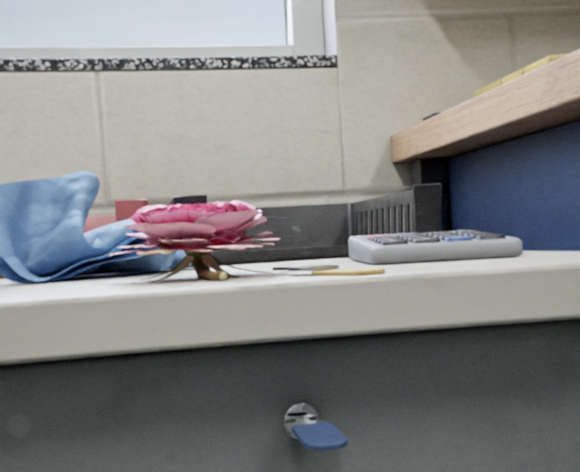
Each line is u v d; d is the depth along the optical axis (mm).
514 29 1208
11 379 397
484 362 438
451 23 1190
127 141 1109
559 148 826
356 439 425
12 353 366
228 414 414
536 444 442
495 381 439
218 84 1131
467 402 436
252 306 385
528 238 901
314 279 400
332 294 392
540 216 872
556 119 791
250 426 416
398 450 429
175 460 409
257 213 472
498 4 1202
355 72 1164
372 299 395
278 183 1143
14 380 397
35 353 368
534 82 741
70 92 1097
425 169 1115
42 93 1091
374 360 428
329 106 1157
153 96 1115
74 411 402
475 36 1196
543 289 410
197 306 381
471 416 436
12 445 397
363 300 394
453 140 935
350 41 1164
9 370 397
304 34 1224
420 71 1181
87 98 1100
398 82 1175
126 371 406
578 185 795
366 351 427
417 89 1180
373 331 395
